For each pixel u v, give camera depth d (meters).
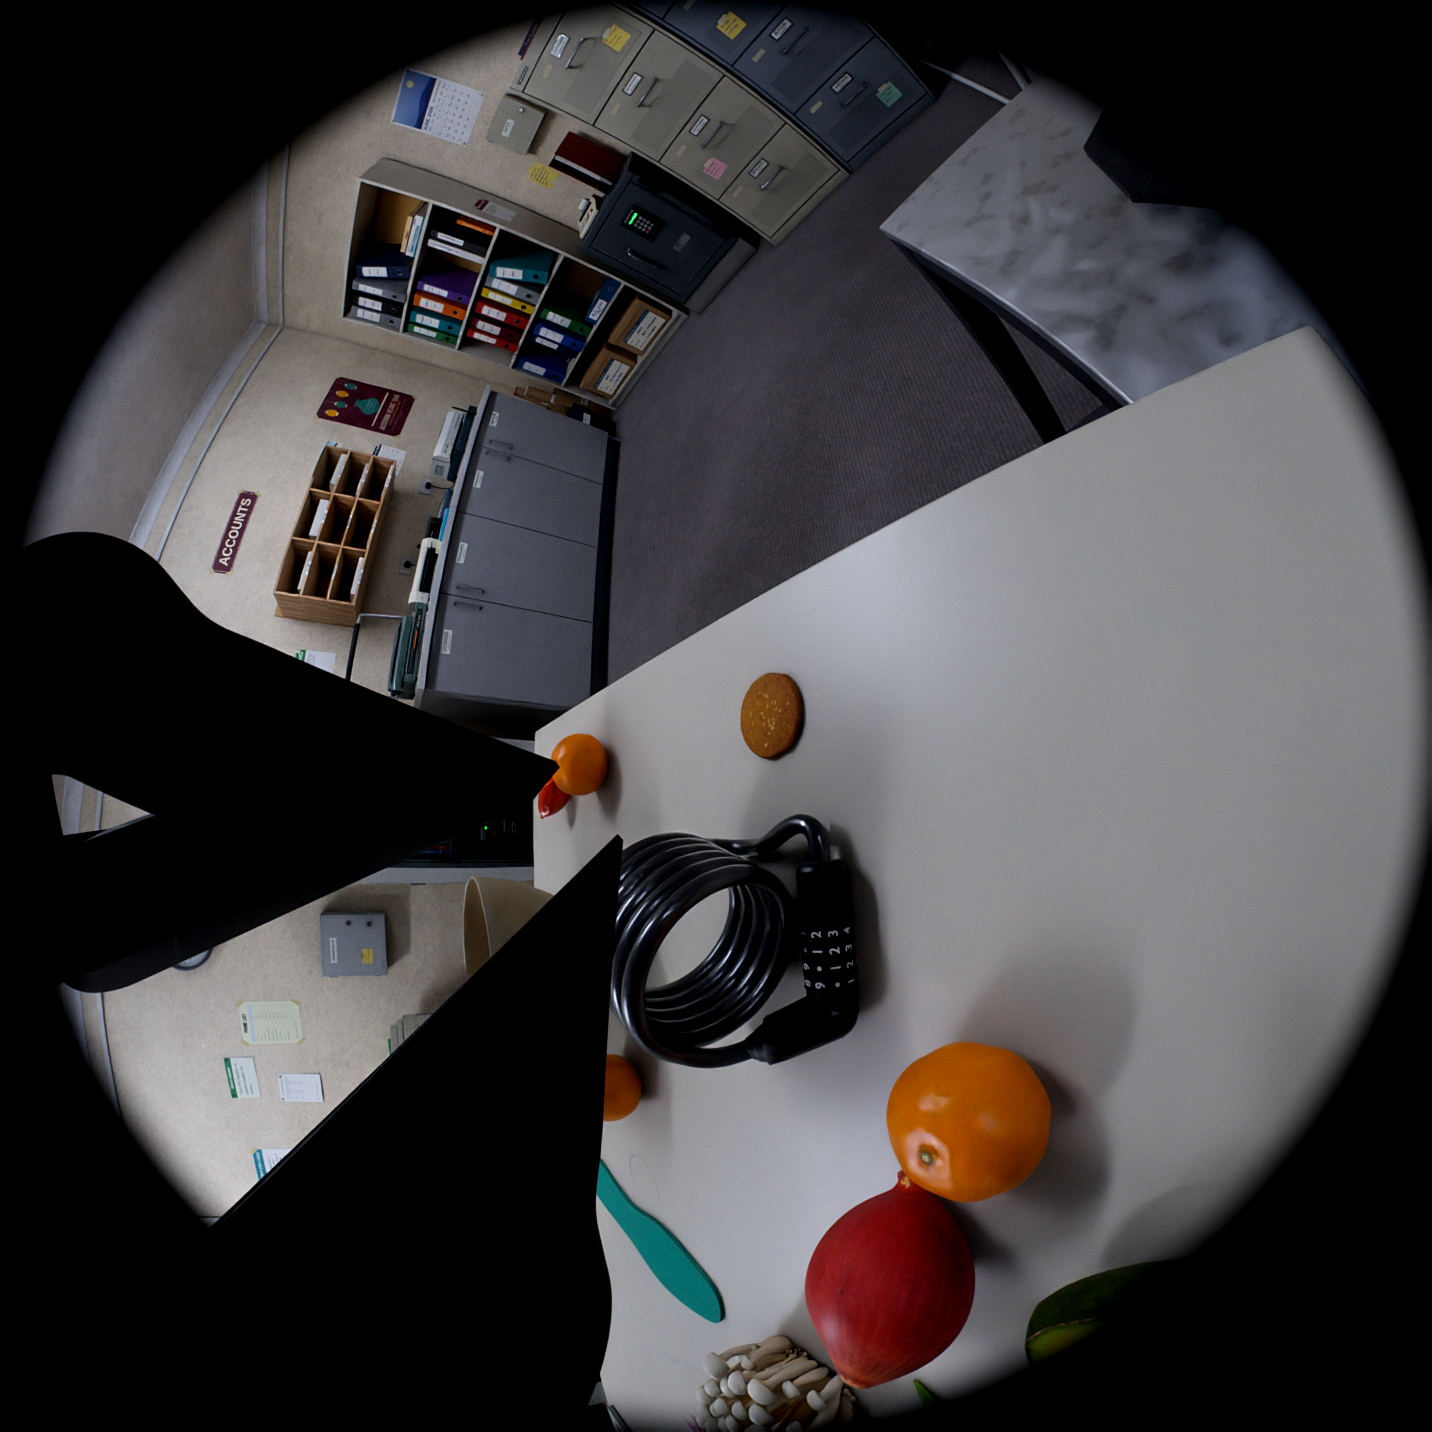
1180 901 0.106
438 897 2.055
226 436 1.637
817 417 1.306
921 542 0.202
